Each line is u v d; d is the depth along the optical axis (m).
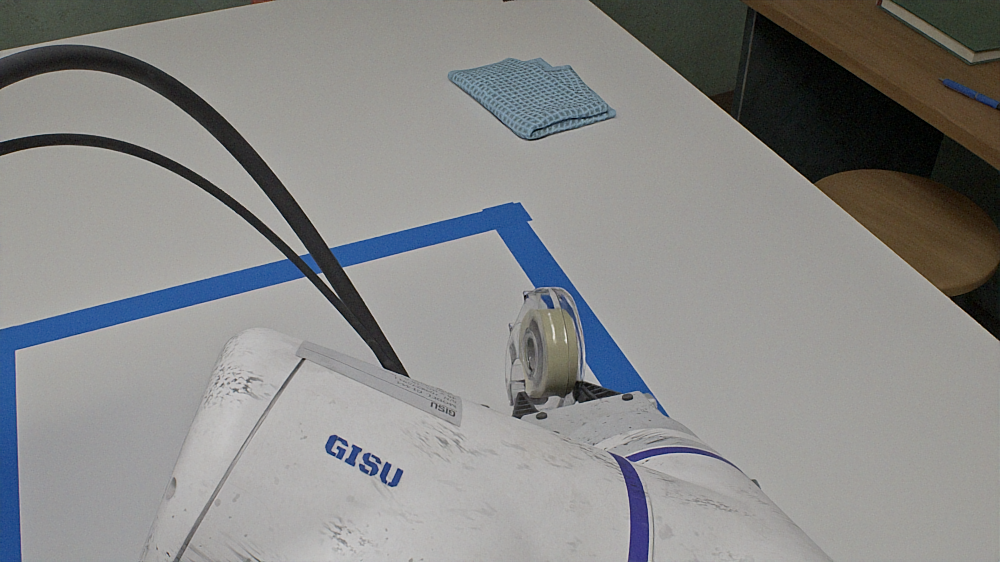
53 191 0.949
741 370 0.746
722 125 1.041
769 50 1.605
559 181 0.956
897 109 1.835
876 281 0.830
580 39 1.211
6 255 0.867
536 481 0.285
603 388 0.566
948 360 0.752
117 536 0.626
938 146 1.960
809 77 1.683
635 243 0.875
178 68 1.158
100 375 0.745
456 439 0.282
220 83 1.125
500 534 0.266
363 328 0.337
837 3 1.434
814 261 0.853
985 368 0.745
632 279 0.834
